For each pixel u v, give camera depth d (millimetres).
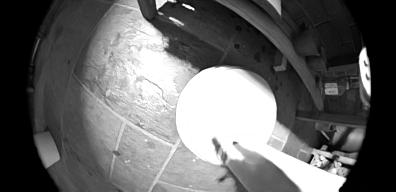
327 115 339
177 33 466
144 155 420
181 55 468
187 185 455
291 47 319
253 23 289
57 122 258
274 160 158
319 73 408
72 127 313
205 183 476
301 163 115
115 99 402
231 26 526
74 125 320
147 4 326
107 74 393
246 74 327
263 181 117
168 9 457
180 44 468
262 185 112
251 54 545
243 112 322
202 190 471
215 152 301
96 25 364
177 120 373
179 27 471
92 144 351
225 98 310
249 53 542
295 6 330
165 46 454
